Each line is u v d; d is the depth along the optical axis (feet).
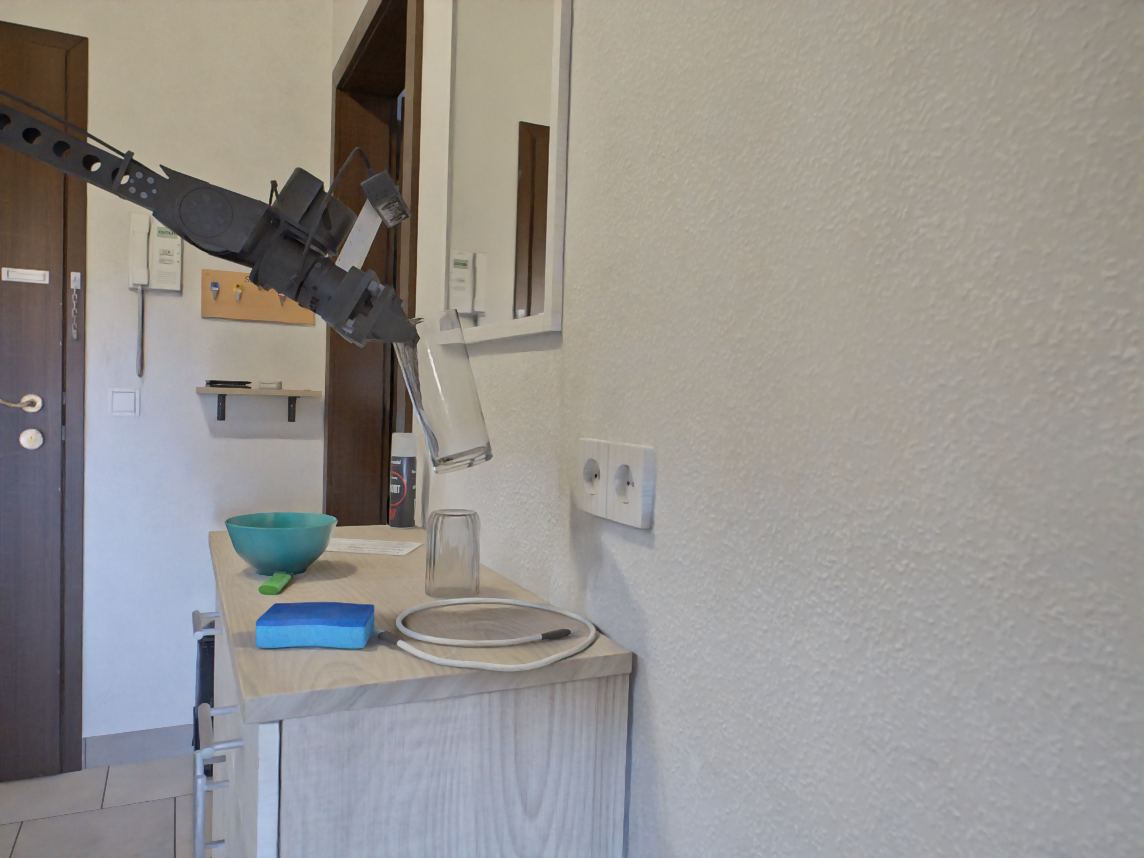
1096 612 1.322
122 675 7.679
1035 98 1.428
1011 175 1.468
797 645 1.959
